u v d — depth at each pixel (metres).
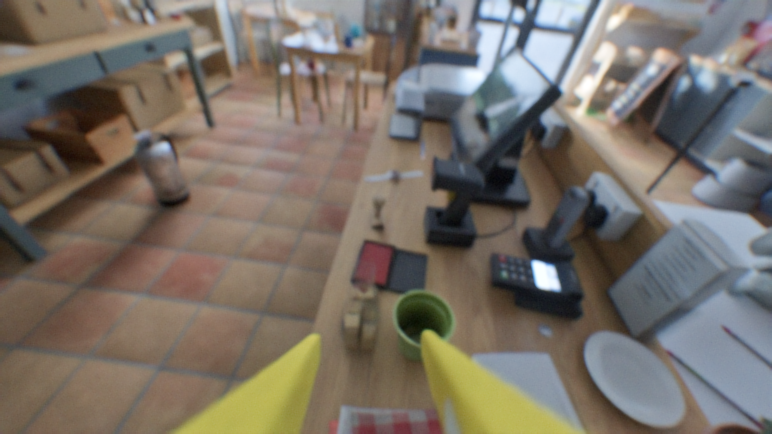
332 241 1.867
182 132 2.670
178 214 1.898
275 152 2.587
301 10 3.824
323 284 1.619
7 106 1.334
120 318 1.363
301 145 2.728
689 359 0.650
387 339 0.496
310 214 2.037
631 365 0.504
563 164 0.924
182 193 1.936
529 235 0.679
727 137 3.018
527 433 0.050
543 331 0.537
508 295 0.592
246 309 1.463
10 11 1.390
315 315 1.478
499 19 3.964
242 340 1.347
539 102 0.564
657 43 3.893
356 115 2.934
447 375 0.076
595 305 0.597
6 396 1.100
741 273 0.414
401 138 1.052
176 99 2.453
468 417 0.060
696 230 0.462
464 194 0.590
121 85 2.037
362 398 0.426
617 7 3.654
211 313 1.426
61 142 1.776
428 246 0.671
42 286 1.436
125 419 1.089
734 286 0.806
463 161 0.711
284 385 0.070
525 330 0.537
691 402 0.473
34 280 1.457
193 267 1.611
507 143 0.624
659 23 3.553
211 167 2.322
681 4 3.616
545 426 0.052
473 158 0.673
